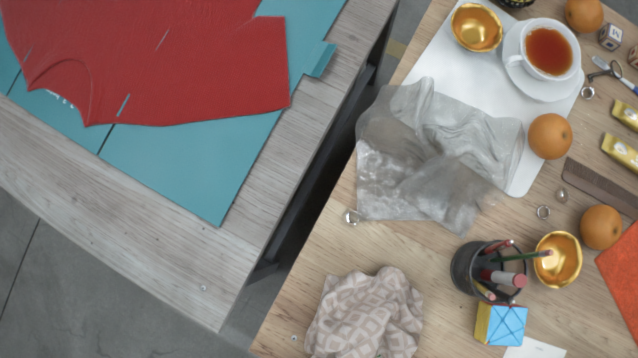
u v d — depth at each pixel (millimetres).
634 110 679
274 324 654
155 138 686
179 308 657
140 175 678
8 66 708
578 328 648
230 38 703
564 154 640
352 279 599
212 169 679
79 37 708
